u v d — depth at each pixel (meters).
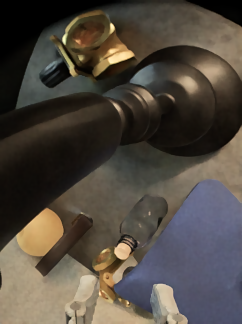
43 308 0.375
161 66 0.139
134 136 0.108
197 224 0.262
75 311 0.114
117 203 0.327
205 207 0.254
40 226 0.322
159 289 0.156
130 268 0.353
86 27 0.125
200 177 0.264
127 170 0.287
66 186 0.064
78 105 0.058
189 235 0.268
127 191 0.309
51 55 0.189
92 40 0.144
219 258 0.275
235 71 0.160
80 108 0.058
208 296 0.299
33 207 0.051
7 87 0.526
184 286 0.296
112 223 0.355
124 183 0.302
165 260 0.286
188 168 0.262
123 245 0.237
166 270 0.290
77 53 0.136
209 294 0.298
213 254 0.274
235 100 0.176
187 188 0.279
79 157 0.061
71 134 0.055
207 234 0.264
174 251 0.279
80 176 0.069
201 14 0.129
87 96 0.064
